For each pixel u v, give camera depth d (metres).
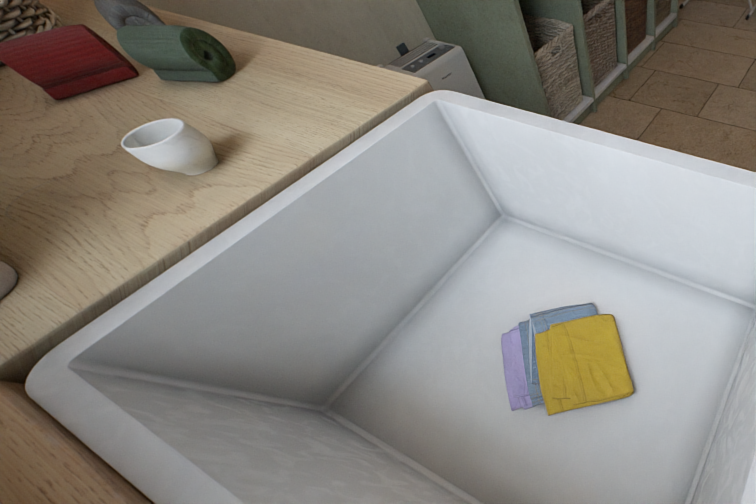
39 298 0.285
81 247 0.313
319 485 0.277
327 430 0.403
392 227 0.462
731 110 1.995
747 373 0.382
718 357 0.494
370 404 0.468
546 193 0.526
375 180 0.421
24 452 0.222
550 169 0.472
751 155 1.779
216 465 0.237
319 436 0.374
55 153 0.388
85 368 0.273
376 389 0.479
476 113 0.441
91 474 0.215
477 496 0.409
